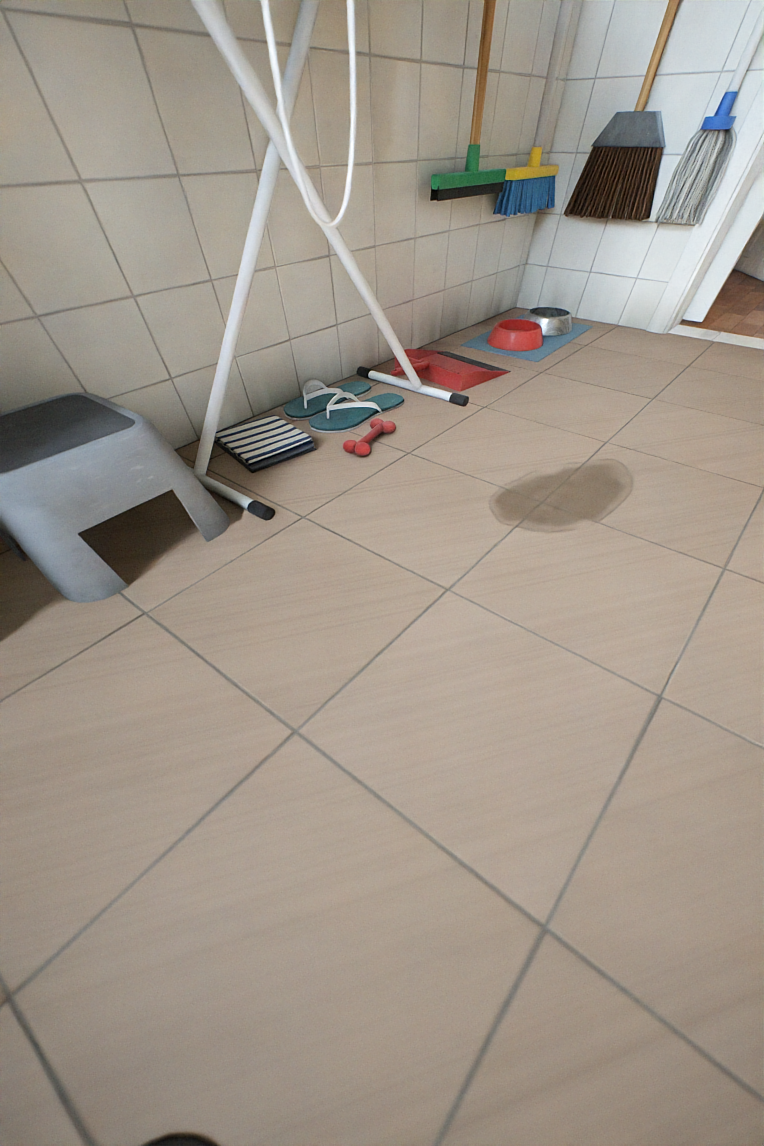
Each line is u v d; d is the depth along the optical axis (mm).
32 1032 325
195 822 423
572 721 493
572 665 545
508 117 1092
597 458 887
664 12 1006
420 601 619
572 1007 332
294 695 517
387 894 382
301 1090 304
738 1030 324
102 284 668
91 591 608
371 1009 332
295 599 622
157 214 671
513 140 1150
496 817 425
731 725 489
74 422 569
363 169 881
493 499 790
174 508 774
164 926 367
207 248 749
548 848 406
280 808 431
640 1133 291
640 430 969
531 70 1064
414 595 627
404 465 870
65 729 488
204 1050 318
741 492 803
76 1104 300
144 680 531
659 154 1132
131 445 555
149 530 731
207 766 459
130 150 608
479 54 890
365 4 723
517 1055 315
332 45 720
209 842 410
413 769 457
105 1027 326
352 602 618
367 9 729
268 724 492
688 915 371
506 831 416
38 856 403
